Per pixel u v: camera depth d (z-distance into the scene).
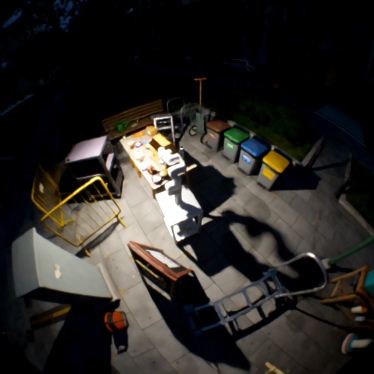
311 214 2.368
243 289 1.480
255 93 4.371
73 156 1.978
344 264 1.585
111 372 0.772
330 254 1.786
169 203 1.824
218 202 2.658
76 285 1.000
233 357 1.031
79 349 0.912
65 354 0.758
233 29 4.469
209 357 1.064
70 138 2.530
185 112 5.081
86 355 0.875
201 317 1.465
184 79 8.543
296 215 2.390
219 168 3.220
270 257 1.951
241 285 1.725
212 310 1.524
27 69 10.065
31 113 7.937
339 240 1.912
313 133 4.233
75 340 1.000
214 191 2.820
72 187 2.927
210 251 2.089
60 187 2.929
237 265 1.924
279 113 3.614
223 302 1.588
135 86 8.104
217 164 3.303
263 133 3.995
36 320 0.964
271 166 2.380
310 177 3.011
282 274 1.748
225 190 2.830
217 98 5.242
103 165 2.083
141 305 1.558
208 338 1.259
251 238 2.186
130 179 3.055
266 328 1.254
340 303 1.011
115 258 1.988
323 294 1.372
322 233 2.078
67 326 1.122
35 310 1.096
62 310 1.264
